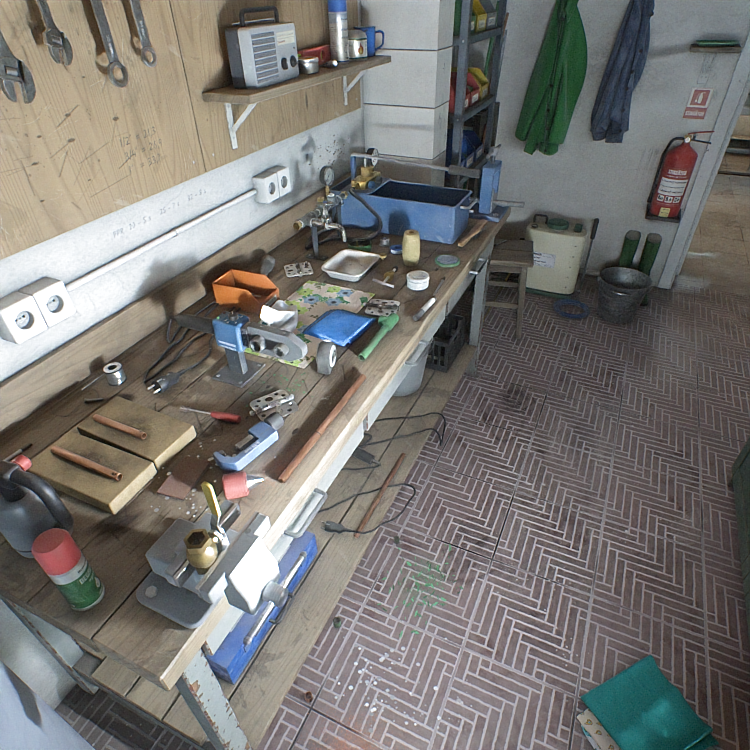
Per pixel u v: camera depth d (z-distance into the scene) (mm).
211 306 1550
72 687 1528
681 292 3376
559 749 1392
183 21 1279
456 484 2130
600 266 3526
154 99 1259
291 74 1532
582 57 2819
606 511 2009
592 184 3254
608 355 2829
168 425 1091
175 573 715
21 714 729
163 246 1430
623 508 2019
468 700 1490
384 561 1853
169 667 736
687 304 3253
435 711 1468
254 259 1784
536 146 3175
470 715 1459
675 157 2851
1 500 831
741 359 2783
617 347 2888
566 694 1498
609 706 1452
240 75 1386
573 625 1658
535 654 1589
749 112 4748
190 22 1299
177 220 1452
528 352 2861
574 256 3129
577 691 1504
